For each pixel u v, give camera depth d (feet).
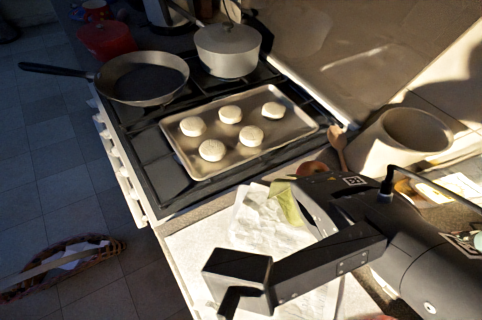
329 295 1.147
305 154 1.758
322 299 1.139
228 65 1.882
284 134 1.691
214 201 1.437
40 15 7.578
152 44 2.417
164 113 1.837
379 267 0.502
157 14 2.316
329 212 0.621
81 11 2.692
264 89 1.950
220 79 2.219
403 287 0.447
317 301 1.135
